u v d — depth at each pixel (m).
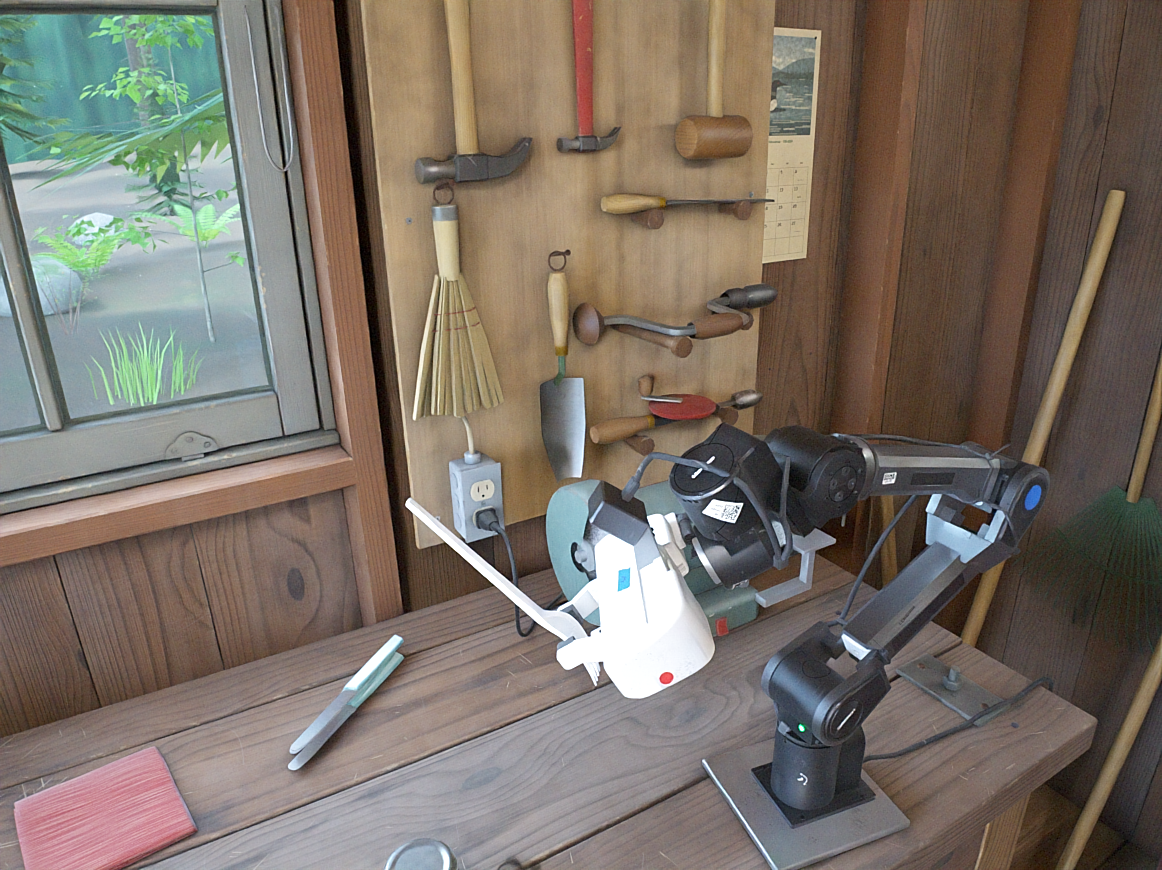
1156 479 1.563
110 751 0.870
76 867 0.716
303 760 0.844
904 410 1.731
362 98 0.973
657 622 0.570
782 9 1.251
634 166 1.083
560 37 0.973
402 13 0.871
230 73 0.873
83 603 0.981
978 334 1.791
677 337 1.012
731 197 1.184
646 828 0.768
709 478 0.581
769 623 1.084
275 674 0.998
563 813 0.788
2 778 0.828
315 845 0.753
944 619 2.051
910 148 1.368
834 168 1.411
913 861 0.738
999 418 1.803
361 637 1.070
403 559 1.201
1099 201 1.552
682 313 1.202
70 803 0.783
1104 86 1.497
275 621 1.124
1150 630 1.628
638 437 1.135
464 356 1.007
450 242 0.950
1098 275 1.527
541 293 1.069
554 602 1.135
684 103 1.093
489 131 0.964
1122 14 1.440
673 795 0.814
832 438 0.665
